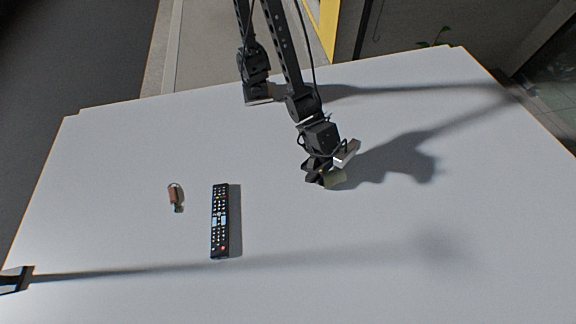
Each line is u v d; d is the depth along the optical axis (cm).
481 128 75.8
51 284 56.2
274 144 75.5
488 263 55.1
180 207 65.3
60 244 61.1
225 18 283.8
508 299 51.2
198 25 277.7
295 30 264.7
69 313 52.9
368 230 60.1
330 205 64.0
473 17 164.6
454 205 62.7
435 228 59.8
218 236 58.4
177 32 271.4
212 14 290.0
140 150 76.2
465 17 163.2
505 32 182.9
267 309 51.9
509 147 71.7
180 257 58.3
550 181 65.4
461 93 84.4
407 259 56.2
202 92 89.6
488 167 68.3
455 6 154.2
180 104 86.6
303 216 62.7
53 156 76.2
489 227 59.4
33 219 65.0
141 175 71.2
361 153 72.5
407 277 54.2
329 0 147.4
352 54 164.8
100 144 78.1
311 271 55.6
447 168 68.7
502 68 216.1
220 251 56.7
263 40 256.6
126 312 52.6
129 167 72.9
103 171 72.5
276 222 62.1
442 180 66.7
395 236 59.1
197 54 247.6
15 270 57.0
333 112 81.8
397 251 57.2
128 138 79.0
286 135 77.2
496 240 57.7
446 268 54.9
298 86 51.9
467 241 57.8
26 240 62.0
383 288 53.2
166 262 57.8
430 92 85.2
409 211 62.3
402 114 80.2
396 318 50.2
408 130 76.5
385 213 62.3
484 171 67.7
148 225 62.9
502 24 175.4
